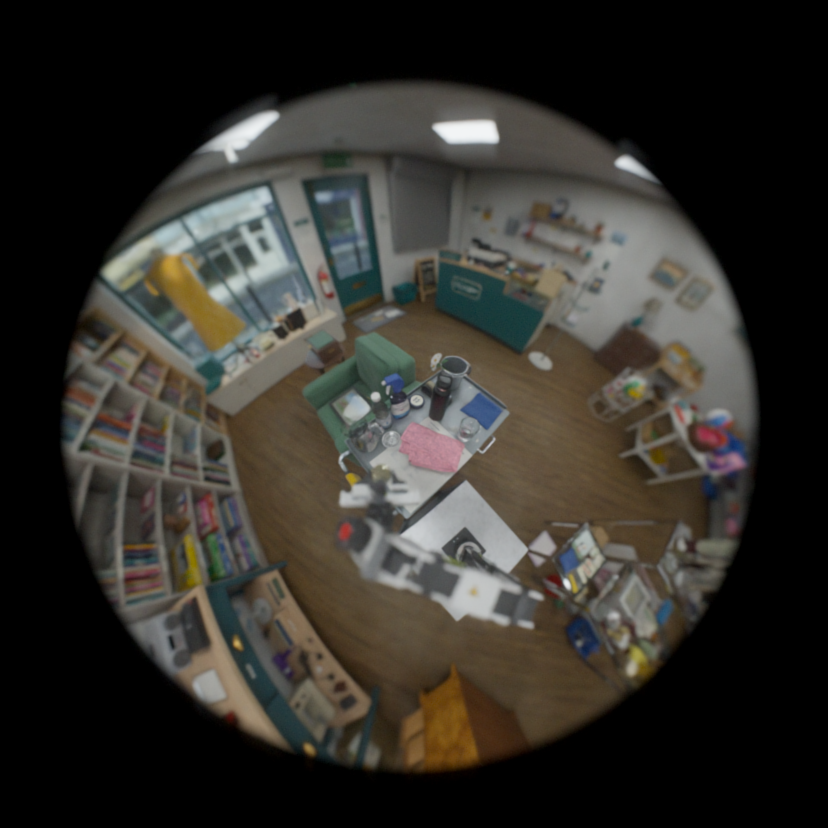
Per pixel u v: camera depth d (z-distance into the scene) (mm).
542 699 497
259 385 1950
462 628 889
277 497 1407
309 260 1689
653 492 1158
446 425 754
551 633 772
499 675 666
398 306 2931
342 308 2598
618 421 1628
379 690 645
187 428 1231
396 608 989
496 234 2246
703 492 985
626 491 1225
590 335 2239
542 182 1190
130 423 603
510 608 194
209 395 1534
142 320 808
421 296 3130
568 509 1240
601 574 868
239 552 997
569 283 1831
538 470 1439
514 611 188
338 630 892
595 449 1483
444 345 2298
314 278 1911
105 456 380
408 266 2696
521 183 1360
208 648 296
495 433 1643
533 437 1600
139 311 753
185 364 1379
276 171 733
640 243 922
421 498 616
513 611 189
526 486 1381
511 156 918
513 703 523
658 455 1043
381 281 2646
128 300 622
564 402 1792
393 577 215
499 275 1605
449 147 924
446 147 928
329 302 2330
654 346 1363
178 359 1282
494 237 2312
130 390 660
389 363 982
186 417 1174
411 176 1415
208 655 288
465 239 2704
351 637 870
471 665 734
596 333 2134
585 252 1509
